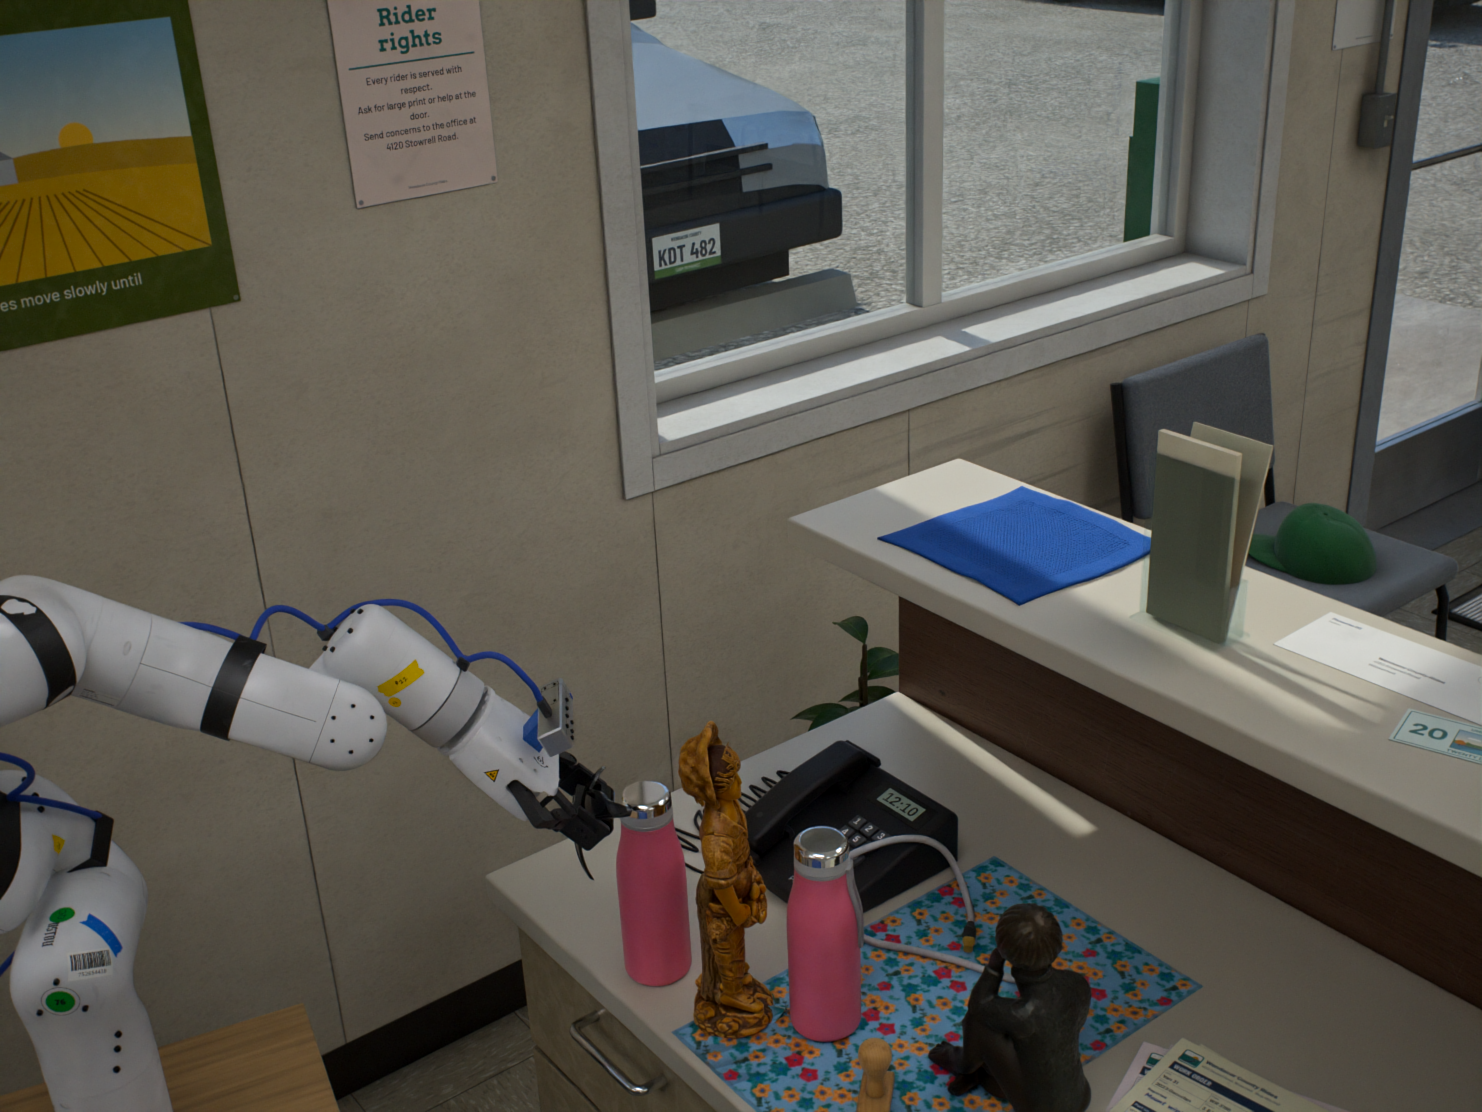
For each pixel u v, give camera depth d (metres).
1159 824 1.922
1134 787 1.937
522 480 2.490
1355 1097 1.529
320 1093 1.634
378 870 2.555
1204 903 1.801
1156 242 3.482
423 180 2.233
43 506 2.060
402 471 2.358
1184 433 3.273
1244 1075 1.544
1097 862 1.878
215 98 2.032
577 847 1.572
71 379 2.032
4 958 2.219
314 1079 1.653
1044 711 2.026
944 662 2.157
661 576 2.720
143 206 2.017
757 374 2.918
